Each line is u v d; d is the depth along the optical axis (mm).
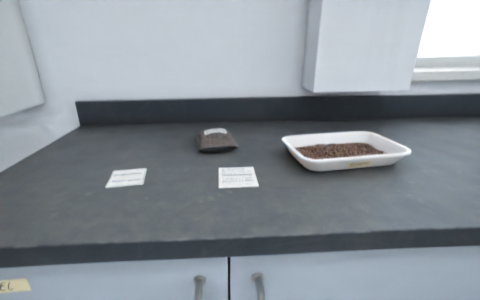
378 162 565
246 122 920
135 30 824
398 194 472
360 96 920
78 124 920
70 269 404
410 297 467
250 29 842
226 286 434
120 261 374
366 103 930
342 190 487
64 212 428
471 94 940
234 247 376
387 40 763
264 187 500
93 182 522
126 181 522
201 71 880
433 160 609
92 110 885
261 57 875
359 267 435
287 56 878
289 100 910
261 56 874
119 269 409
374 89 813
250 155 645
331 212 423
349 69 787
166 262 409
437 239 392
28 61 810
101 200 461
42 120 908
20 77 775
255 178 530
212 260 413
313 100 915
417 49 777
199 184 512
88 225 396
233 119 924
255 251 381
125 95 894
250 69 887
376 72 794
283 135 785
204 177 539
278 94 922
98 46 835
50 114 902
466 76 914
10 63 741
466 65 1043
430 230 385
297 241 378
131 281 419
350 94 936
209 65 875
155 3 801
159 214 422
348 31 748
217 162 608
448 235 390
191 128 858
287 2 820
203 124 901
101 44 833
